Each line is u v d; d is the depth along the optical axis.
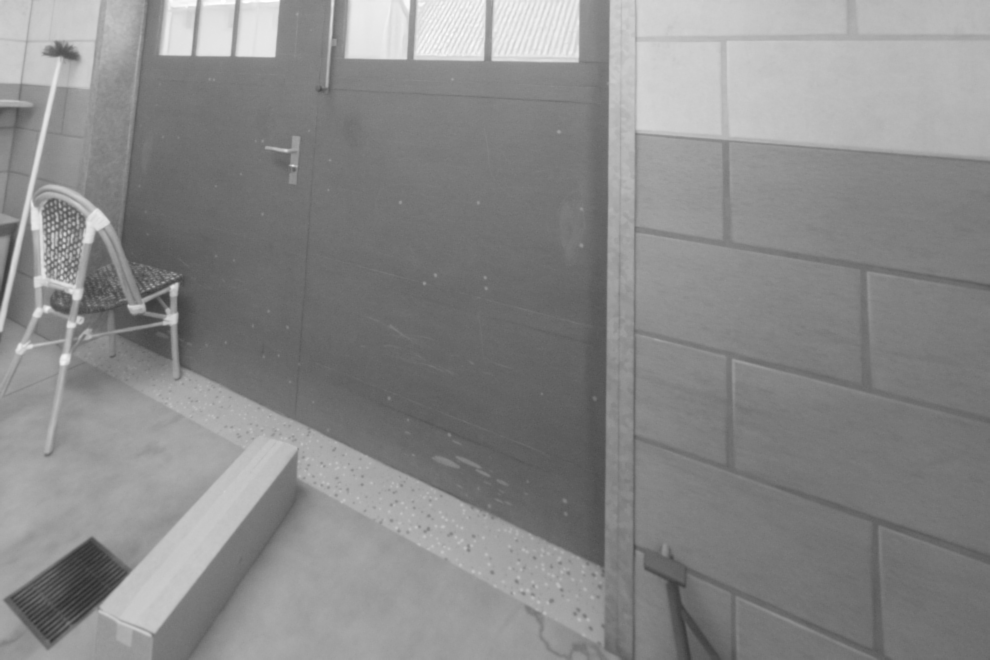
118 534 1.474
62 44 2.643
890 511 1.031
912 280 1.056
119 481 1.667
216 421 1.986
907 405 1.037
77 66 2.690
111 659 1.083
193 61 2.559
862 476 1.056
